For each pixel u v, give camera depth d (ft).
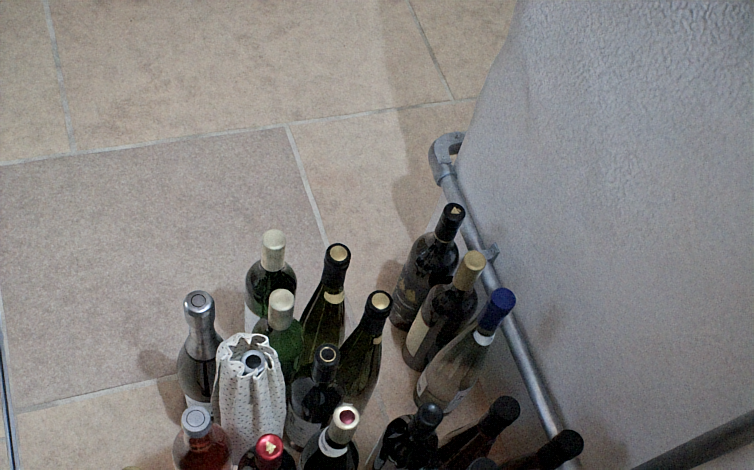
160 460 3.428
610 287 2.544
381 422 3.673
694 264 2.126
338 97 4.559
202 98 4.397
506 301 2.753
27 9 4.503
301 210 4.153
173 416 3.528
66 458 3.369
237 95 4.447
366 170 4.344
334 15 4.865
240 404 2.741
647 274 2.343
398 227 4.199
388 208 4.248
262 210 4.115
